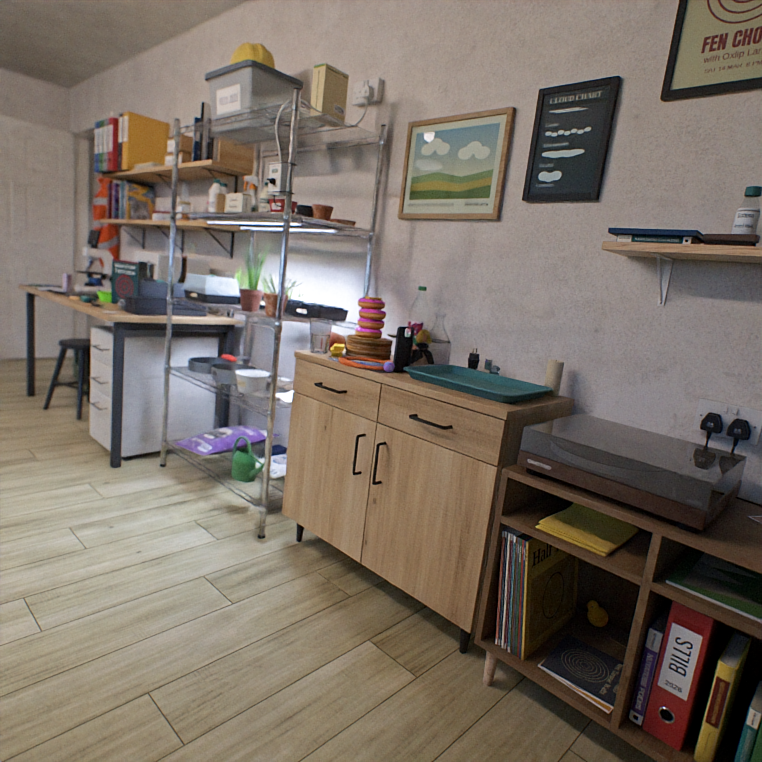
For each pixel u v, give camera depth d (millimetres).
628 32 1515
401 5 2078
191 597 1692
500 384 1728
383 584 1889
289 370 2705
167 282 2708
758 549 1050
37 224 4603
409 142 2061
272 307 2095
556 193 1667
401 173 2124
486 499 1432
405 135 2099
